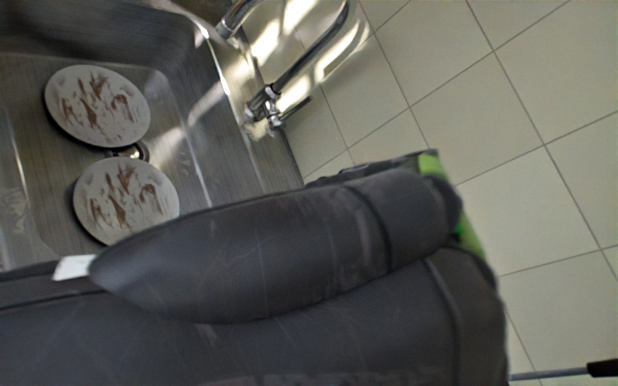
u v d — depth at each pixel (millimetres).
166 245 60
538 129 535
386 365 65
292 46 828
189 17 831
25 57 750
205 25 850
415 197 72
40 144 705
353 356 63
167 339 54
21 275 59
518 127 552
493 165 580
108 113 808
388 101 687
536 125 536
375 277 70
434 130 636
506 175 570
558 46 508
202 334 56
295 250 63
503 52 553
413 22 639
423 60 635
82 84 796
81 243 683
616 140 479
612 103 478
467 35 584
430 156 109
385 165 121
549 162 531
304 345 61
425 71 635
